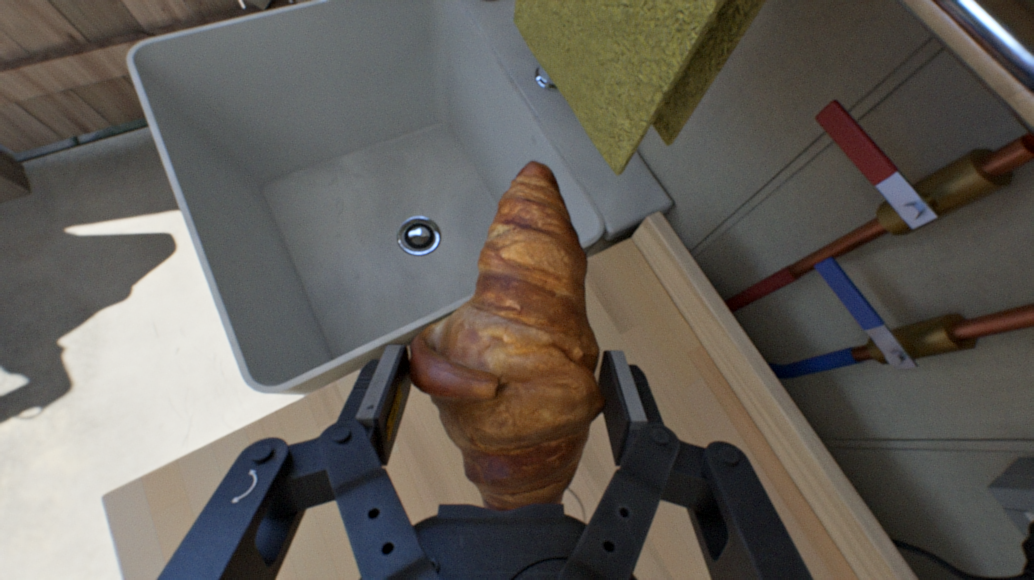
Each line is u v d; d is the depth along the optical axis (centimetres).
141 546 35.1
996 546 40.5
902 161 33.5
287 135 78.6
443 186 90.3
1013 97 12.5
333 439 11.2
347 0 64.5
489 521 9.8
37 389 116.4
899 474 46.7
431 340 15.6
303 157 84.5
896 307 39.0
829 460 40.3
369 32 70.2
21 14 107.1
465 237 87.0
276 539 10.9
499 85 65.8
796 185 42.4
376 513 9.4
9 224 130.2
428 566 8.1
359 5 65.9
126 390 119.3
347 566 36.5
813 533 42.7
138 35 121.5
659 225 46.8
